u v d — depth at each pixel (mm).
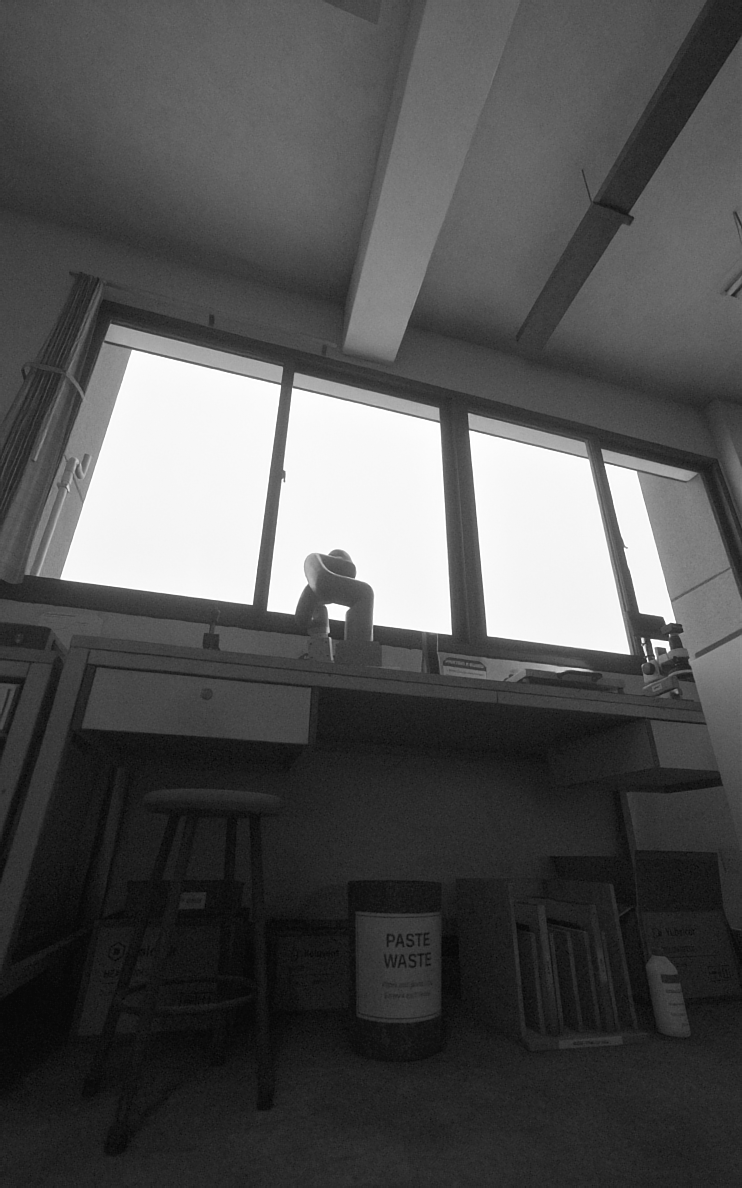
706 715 1117
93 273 2524
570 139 2279
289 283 2852
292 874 1699
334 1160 680
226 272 2802
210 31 1999
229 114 2214
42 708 1001
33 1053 1036
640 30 1988
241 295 2762
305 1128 756
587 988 1183
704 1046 1118
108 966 1138
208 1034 1122
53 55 2064
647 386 3451
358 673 1206
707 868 1602
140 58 2068
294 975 1300
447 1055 1034
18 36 2015
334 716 1550
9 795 918
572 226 2585
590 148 2308
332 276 2815
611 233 2357
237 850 1682
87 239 2605
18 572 1787
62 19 1974
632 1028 1166
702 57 1852
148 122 2243
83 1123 769
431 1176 649
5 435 1939
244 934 1303
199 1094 860
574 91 2141
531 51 2039
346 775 1882
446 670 2178
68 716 995
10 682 1142
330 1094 862
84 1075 933
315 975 1310
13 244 2454
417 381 2885
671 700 1442
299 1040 1106
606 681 1510
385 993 1041
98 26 1991
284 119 2225
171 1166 665
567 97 2158
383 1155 692
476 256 2715
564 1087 902
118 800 1596
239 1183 632
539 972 1165
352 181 2421
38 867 1517
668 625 1817
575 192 2456
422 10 1690
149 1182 633
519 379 3160
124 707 1037
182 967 1160
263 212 2540
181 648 1111
